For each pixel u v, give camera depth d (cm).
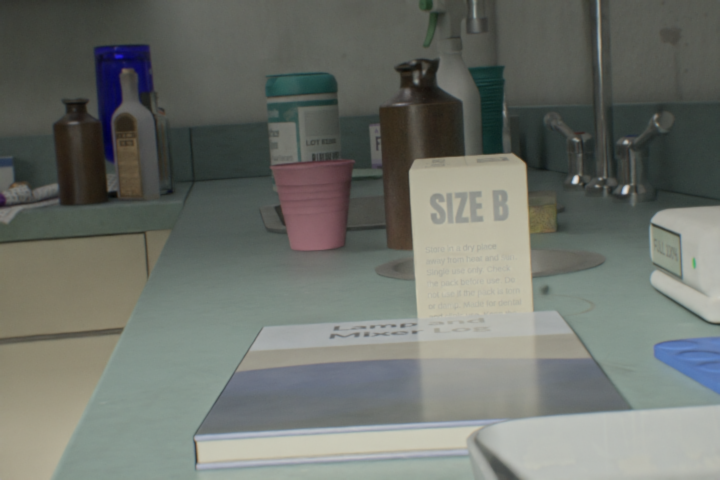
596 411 43.5
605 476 38.6
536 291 78.1
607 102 143.5
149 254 184.5
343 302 78.5
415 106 101.7
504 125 169.5
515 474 38.5
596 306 71.5
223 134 232.6
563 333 57.7
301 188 106.7
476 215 65.1
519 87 221.6
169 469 44.1
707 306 62.3
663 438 39.2
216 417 46.0
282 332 62.4
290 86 180.3
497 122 191.9
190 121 233.5
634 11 158.0
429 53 237.1
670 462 39.0
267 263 101.0
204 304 81.4
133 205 181.5
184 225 140.7
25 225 180.1
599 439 39.1
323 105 181.5
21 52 229.3
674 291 68.0
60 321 184.0
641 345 60.0
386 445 43.7
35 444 185.2
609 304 71.9
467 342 56.9
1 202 185.0
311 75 180.9
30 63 229.6
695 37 138.6
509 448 38.7
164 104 232.8
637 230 107.9
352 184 194.6
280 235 122.8
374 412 45.1
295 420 44.7
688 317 66.5
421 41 236.8
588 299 74.0
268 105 183.8
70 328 184.2
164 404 54.0
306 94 180.6
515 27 221.6
